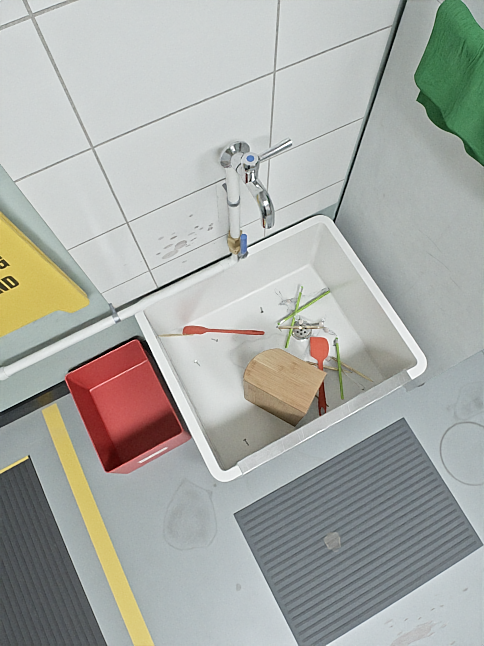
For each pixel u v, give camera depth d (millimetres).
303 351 1300
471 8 579
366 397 1009
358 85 802
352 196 1113
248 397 1203
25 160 600
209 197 884
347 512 1300
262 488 1330
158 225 882
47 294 807
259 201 686
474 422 1380
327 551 1267
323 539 1277
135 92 592
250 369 1027
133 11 496
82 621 1219
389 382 1019
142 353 1399
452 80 595
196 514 1310
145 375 1445
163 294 1055
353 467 1341
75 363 1284
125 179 727
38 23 458
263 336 1317
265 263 1227
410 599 1225
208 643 1200
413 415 1391
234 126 742
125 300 1083
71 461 1365
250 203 977
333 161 991
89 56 518
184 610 1228
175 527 1299
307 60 690
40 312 844
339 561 1258
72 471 1355
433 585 1235
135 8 494
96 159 660
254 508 1309
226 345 1310
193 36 561
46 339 1079
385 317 1091
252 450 1212
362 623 1209
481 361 1443
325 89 769
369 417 1392
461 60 566
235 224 921
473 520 1288
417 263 987
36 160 609
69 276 902
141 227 861
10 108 525
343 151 974
